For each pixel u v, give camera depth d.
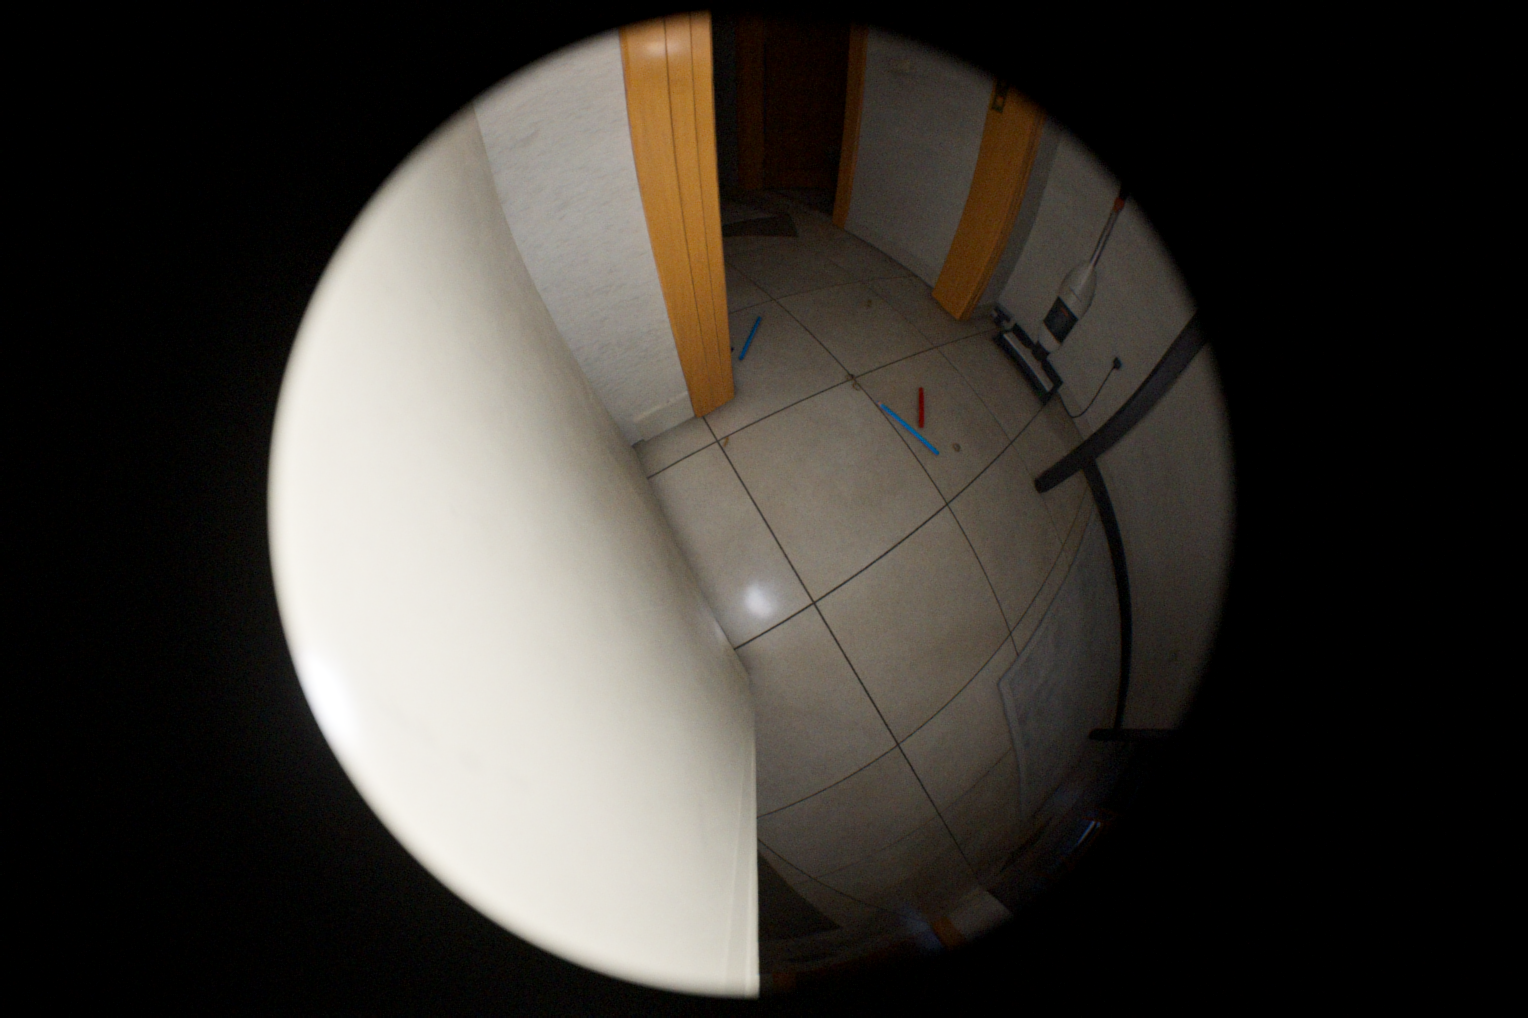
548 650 0.070
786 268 0.792
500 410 0.097
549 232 0.163
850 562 0.507
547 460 0.137
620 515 0.244
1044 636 0.426
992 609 0.467
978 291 0.611
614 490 0.264
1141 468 0.293
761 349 0.659
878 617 0.476
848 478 0.556
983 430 0.600
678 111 0.073
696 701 0.165
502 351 0.109
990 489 0.550
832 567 0.505
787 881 0.246
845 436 0.584
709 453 0.572
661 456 0.572
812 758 0.395
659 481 0.555
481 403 0.081
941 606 0.477
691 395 0.531
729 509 0.538
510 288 0.127
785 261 0.810
